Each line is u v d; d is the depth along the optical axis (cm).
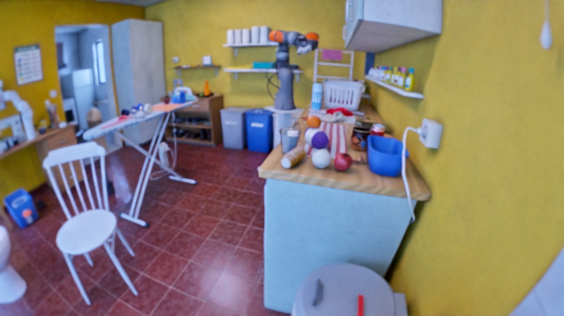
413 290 61.8
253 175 267.3
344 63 280.6
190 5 302.3
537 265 17.4
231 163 296.1
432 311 45.6
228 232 177.5
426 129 66.8
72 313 90.3
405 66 105.8
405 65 105.7
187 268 141.0
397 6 61.4
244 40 282.9
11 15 119.2
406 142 100.2
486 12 32.4
